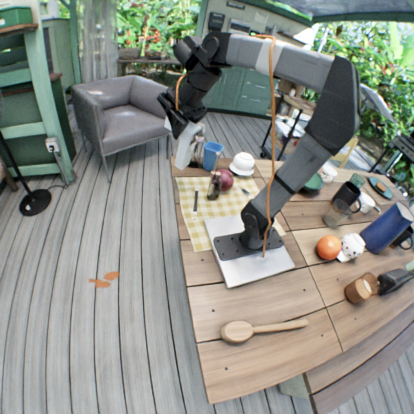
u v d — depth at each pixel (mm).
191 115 424
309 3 1733
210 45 281
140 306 1032
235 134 2644
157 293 1105
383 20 1262
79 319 895
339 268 553
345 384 523
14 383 544
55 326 827
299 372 342
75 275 1060
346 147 3449
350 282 523
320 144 258
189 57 338
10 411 441
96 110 1111
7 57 688
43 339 759
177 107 406
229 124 2847
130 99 1666
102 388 694
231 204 649
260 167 833
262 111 3166
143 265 1204
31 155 1307
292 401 783
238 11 2093
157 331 960
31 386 573
